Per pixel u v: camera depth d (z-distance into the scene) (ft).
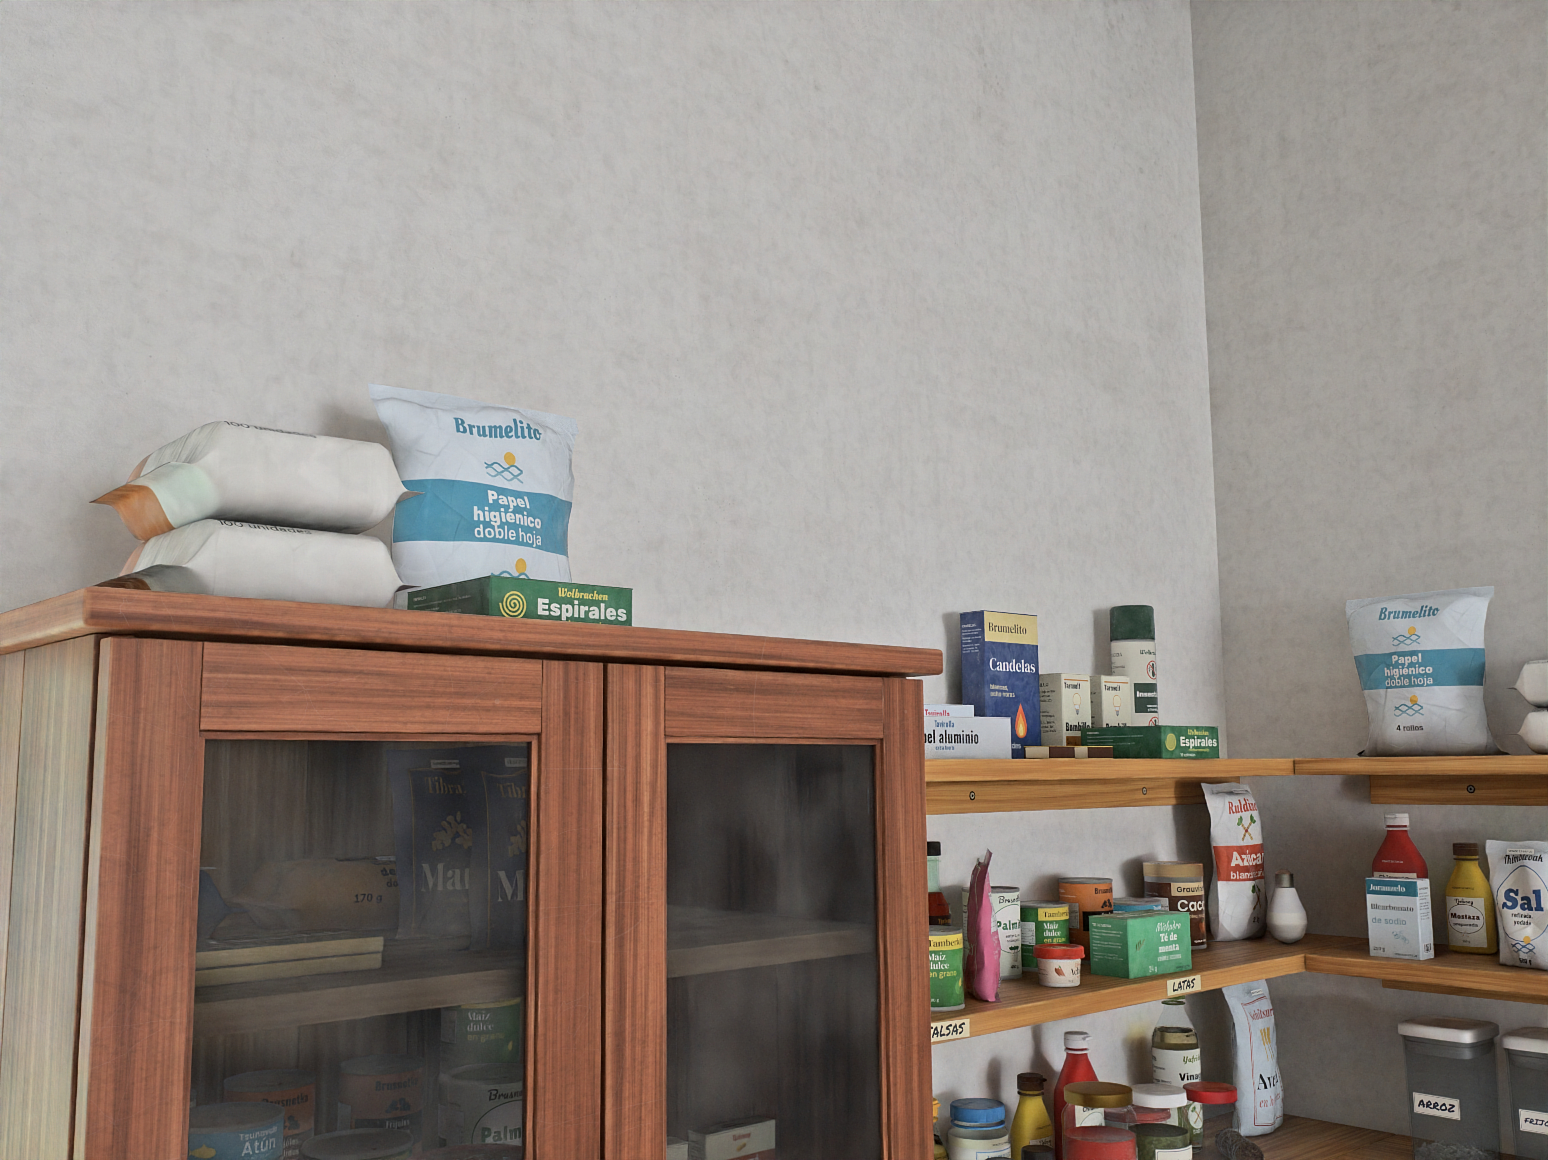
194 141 4.341
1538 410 6.823
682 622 5.412
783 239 5.981
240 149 4.436
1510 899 6.151
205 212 4.341
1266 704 7.725
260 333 4.418
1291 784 7.584
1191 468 7.925
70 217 4.077
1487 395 7.003
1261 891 7.247
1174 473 7.805
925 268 6.576
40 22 4.076
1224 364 8.078
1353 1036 7.232
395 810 3.746
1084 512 7.210
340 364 4.586
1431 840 7.028
